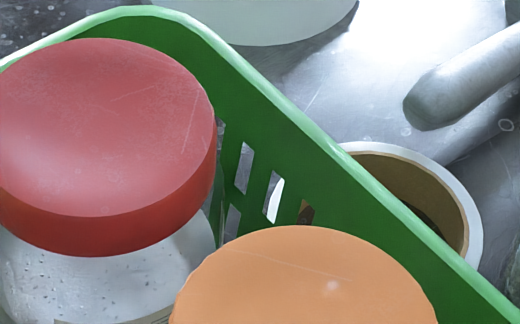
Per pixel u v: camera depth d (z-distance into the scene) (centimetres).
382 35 59.1
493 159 54.2
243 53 57.6
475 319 37.1
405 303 32.8
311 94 56.1
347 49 58.3
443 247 37.6
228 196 45.8
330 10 58.2
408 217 38.3
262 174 43.3
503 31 54.7
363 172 39.4
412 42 58.9
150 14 43.6
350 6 59.9
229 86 42.8
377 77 57.1
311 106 55.6
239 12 56.9
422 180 50.6
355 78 57.0
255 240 33.9
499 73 52.7
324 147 40.0
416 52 58.4
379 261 33.7
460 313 37.6
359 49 58.3
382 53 58.2
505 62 53.0
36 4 58.9
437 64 58.0
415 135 54.9
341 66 57.5
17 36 57.4
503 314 36.1
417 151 54.3
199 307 32.3
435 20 60.0
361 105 55.9
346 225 40.5
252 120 42.5
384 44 58.6
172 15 43.6
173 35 43.8
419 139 54.7
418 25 59.7
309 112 55.4
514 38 54.0
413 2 60.8
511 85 57.4
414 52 58.4
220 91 43.4
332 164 39.8
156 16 43.6
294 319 32.3
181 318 32.1
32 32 57.6
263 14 56.9
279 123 41.2
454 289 37.3
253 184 44.1
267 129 42.0
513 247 47.0
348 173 39.3
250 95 42.0
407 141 54.6
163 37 44.0
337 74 57.1
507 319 36.0
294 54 57.8
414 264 38.4
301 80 56.7
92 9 58.9
